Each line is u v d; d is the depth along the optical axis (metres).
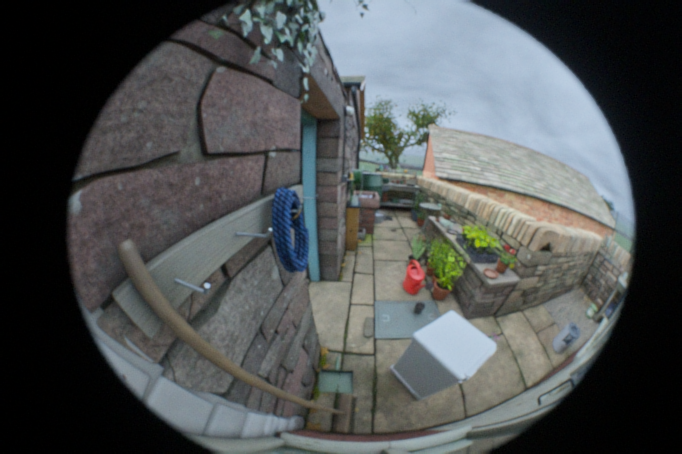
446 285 1.697
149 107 0.056
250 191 0.351
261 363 0.340
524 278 1.129
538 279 1.149
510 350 0.877
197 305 0.202
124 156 0.057
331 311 1.619
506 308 1.311
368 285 2.029
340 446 0.176
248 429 0.127
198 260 0.184
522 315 1.241
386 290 1.945
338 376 0.938
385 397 0.749
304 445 0.163
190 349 0.138
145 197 0.102
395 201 4.948
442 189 3.221
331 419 0.564
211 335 0.200
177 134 0.129
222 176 0.249
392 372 0.945
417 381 0.710
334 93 0.937
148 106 0.054
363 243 3.082
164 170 0.122
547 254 0.983
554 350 0.550
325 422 0.532
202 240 0.193
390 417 0.569
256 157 0.346
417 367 0.716
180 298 0.141
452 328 0.734
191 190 0.181
